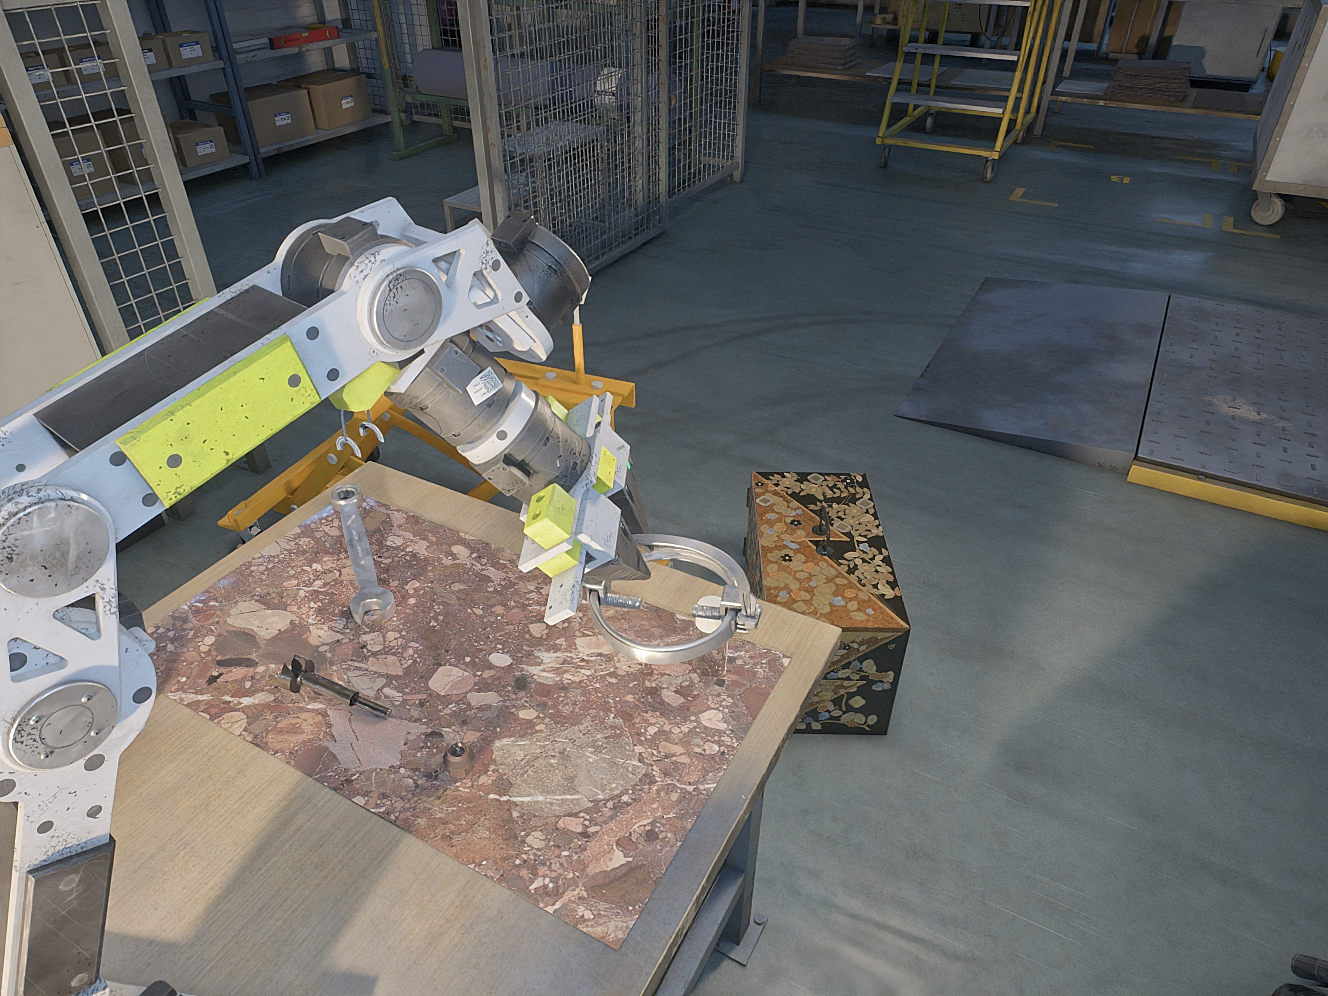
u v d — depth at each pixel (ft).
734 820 2.459
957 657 5.753
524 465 1.753
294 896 2.278
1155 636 5.909
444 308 1.487
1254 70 19.788
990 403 8.305
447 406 1.655
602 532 1.808
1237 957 4.168
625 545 1.900
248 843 2.402
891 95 14.576
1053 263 11.477
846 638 4.775
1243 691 5.514
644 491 7.287
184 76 14.410
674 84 13.489
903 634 4.748
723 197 13.786
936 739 5.212
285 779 2.570
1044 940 4.235
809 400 8.530
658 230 12.098
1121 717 5.346
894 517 6.993
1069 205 13.446
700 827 2.441
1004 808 4.829
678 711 2.771
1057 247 11.960
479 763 2.611
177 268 11.358
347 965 2.135
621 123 13.781
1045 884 4.468
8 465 1.245
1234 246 11.986
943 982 4.076
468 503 3.686
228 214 13.128
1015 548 6.673
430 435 6.621
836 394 8.627
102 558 1.176
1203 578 6.390
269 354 1.274
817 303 10.429
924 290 10.747
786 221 12.848
